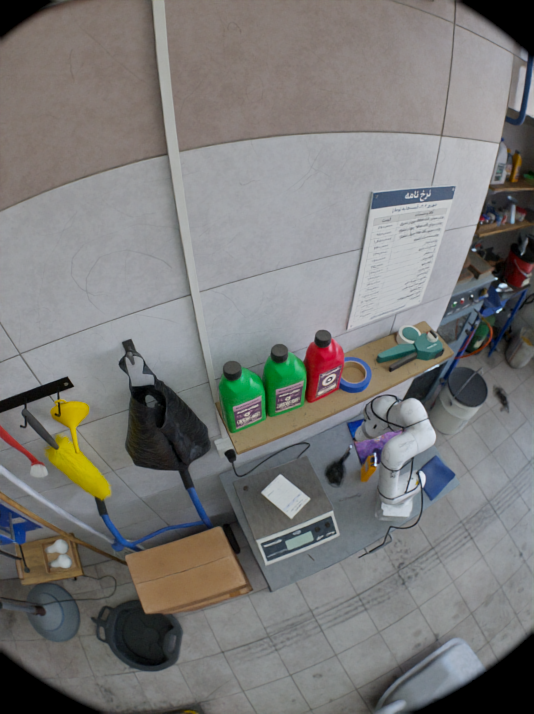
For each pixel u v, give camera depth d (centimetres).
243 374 78.8
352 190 66.4
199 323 74.5
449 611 144.1
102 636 140.8
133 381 79.3
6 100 29.8
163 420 83.9
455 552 170.8
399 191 70.3
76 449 67.6
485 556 164.2
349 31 40.3
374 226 75.2
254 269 71.4
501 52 47.2
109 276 58.4
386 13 38.1
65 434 81.7
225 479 132.8
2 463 78.6
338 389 99.1
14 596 147.5
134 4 27.8
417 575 165.0
